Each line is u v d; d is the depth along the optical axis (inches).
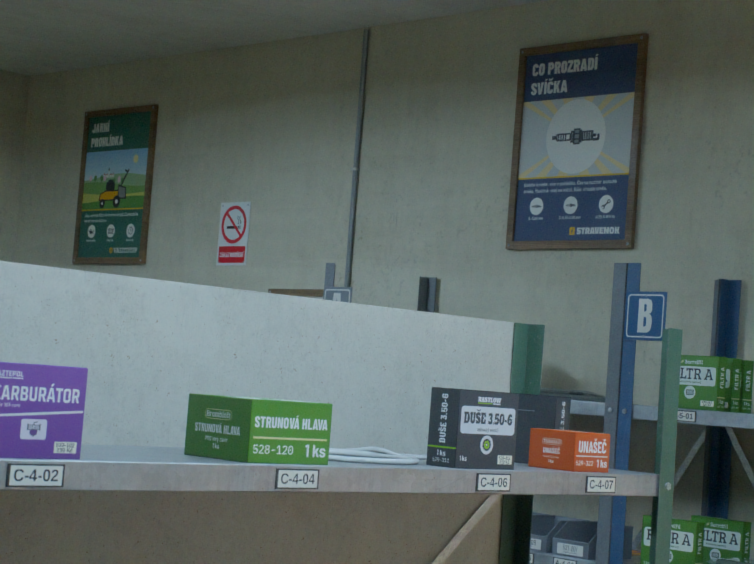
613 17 171.72
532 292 175.66
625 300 147.06
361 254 194.86
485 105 183.18
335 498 94.60
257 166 210.03
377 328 96.90
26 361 80.22
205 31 207.53
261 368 90.66
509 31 181.77
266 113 209.81
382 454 89.26
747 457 155.25
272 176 207.75
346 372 95.16
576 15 175.26
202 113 219.16
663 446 96.58
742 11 160.65
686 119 163.93
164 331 86.01
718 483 156.55
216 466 73.45
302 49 206.09
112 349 83.72
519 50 180.45
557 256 173.73
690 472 159.50
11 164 247.68
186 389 87.04
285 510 91.94
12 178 247.80
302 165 203.91
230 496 89.17
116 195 230.48
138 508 84.92
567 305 172.13
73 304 82.08
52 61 236.59
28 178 247.41
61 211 240.37
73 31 214.01
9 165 247.44
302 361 92.77
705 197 161.41
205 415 78.29
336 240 198.18
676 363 97.45
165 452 79.87
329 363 94.22
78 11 201.63
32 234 245.15
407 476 81.95
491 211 180.95
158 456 75.83
